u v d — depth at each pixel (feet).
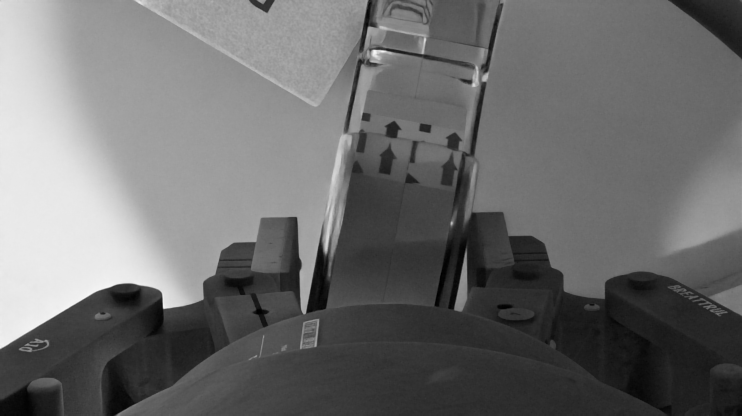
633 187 2.317
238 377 0.600
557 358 0.762
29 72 2.359
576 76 2.308
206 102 2.346
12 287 2.389
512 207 2.331
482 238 1.141
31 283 2.387
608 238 2.326
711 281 2.321
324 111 2.336
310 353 0.606
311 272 2.358
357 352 0.602
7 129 2.369
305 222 2.352
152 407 0.605
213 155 2.352
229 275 1.063
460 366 0.592
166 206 2.364
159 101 2.350
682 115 2.303
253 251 1.175
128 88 2.352
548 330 0.979
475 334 0.748
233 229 2.360
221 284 1.065
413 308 0.766
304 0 2.175
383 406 0.559
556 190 2.324
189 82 2.345
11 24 2.354
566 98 2.312
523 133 2.320
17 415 0.923
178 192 2.361
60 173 2.369
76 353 0.969
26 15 2.352
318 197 2.348
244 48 2.186
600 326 1.032
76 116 2.360
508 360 0.604
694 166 2.308
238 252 1.174
